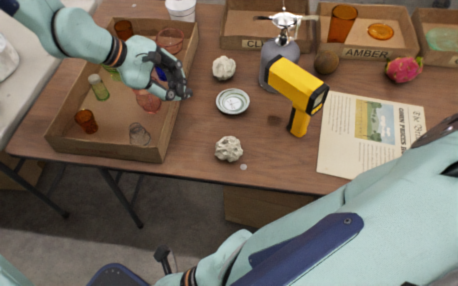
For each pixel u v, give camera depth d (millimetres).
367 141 831
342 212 158
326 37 1076
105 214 1510
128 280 1097
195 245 1418
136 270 1362
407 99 916
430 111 889
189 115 897
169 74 744
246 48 1042
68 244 1432
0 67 965
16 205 1546
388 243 128
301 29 1104
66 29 519
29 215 1515
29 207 1539
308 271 131
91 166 819
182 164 806
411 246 123
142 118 889
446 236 122
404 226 131
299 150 823
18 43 1097
